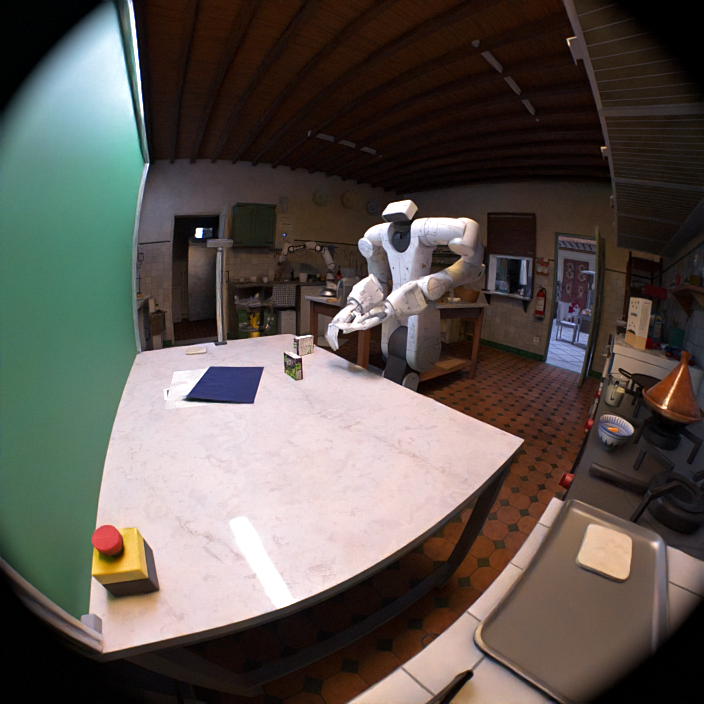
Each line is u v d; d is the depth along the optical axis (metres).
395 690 0.094
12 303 0.110
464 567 0.808
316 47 1.168
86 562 0.126
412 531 0.325
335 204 4.812
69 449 0.201
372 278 1.045
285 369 0.906
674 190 0.468
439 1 0.629
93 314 0.398
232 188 3.608
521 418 2.094
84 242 0.309
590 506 0.278
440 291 0.906
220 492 0.362
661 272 1.557
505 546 0.878
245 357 1.045
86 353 0.343
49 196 0.148
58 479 0.148
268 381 0.836
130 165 0.533
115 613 0.097
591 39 0.160
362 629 0.436
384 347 1.148
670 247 1.027
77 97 0.121
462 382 2.931
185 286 5.715
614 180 0.689
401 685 0.098
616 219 1.118
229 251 3.892
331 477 0.443
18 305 0.121
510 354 4.146
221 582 0.201
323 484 0.423
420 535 0.320
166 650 0.106
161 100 1.357
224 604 0.171
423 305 0.881
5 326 0.099
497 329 4.452
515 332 4.174
